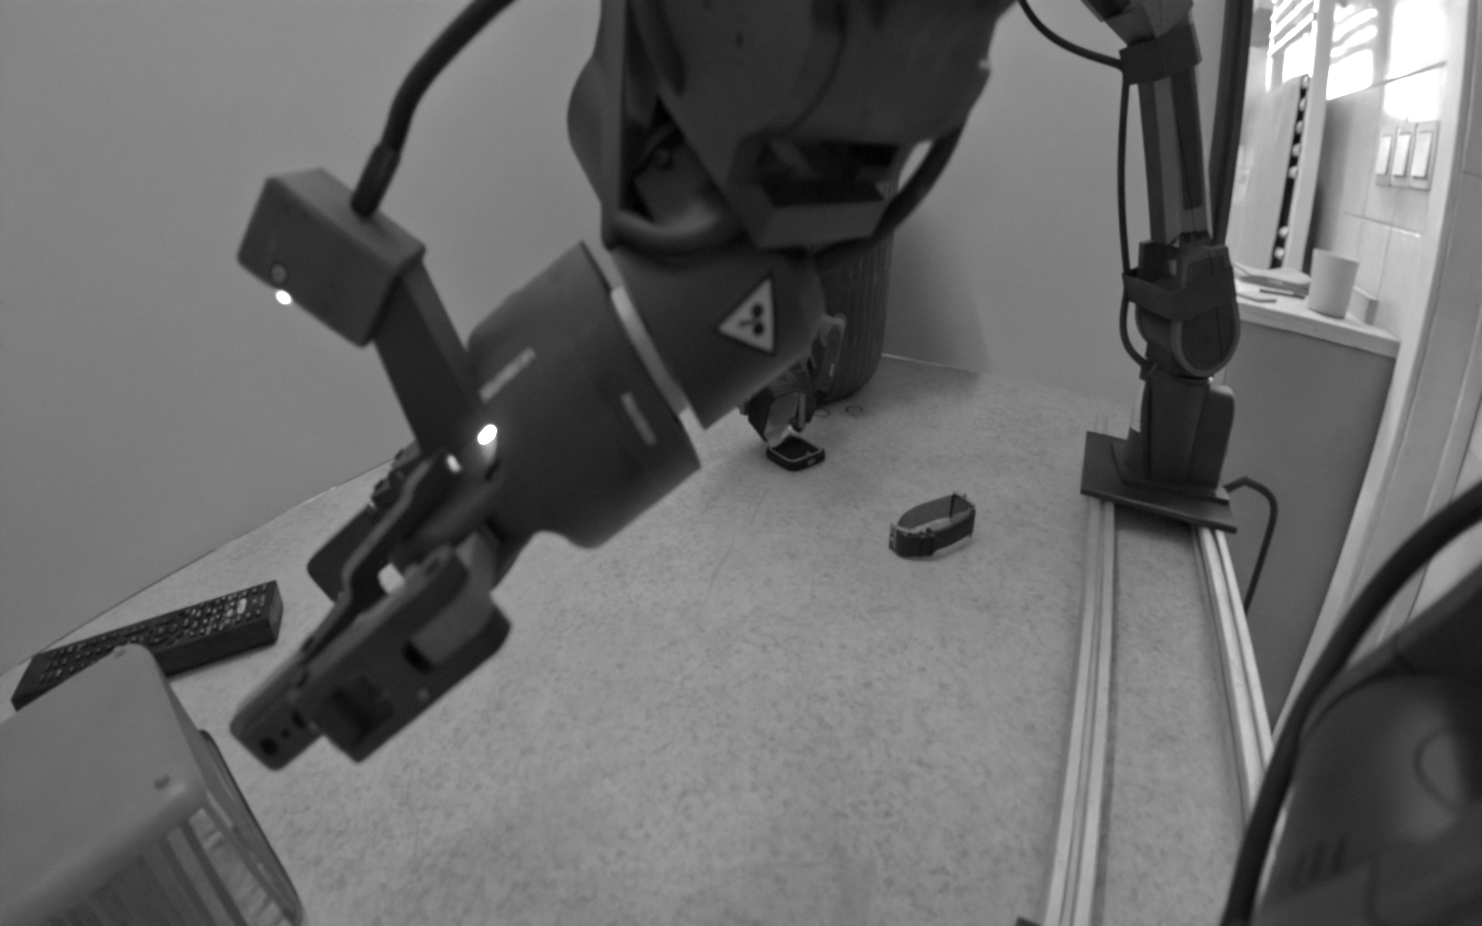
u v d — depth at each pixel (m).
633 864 0.271
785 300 0.181
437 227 0.638
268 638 0.379
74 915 0.145
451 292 0.671
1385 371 0.685
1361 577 0.713
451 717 0.342
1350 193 0.904
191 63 0.387
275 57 0.448
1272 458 0.811
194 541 0.465
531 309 0.172
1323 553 0.799
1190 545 0.487
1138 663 0.373
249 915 0.228
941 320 0.881
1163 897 0.243
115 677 0.227
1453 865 0.052
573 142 0.220
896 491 0.573
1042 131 0.732
